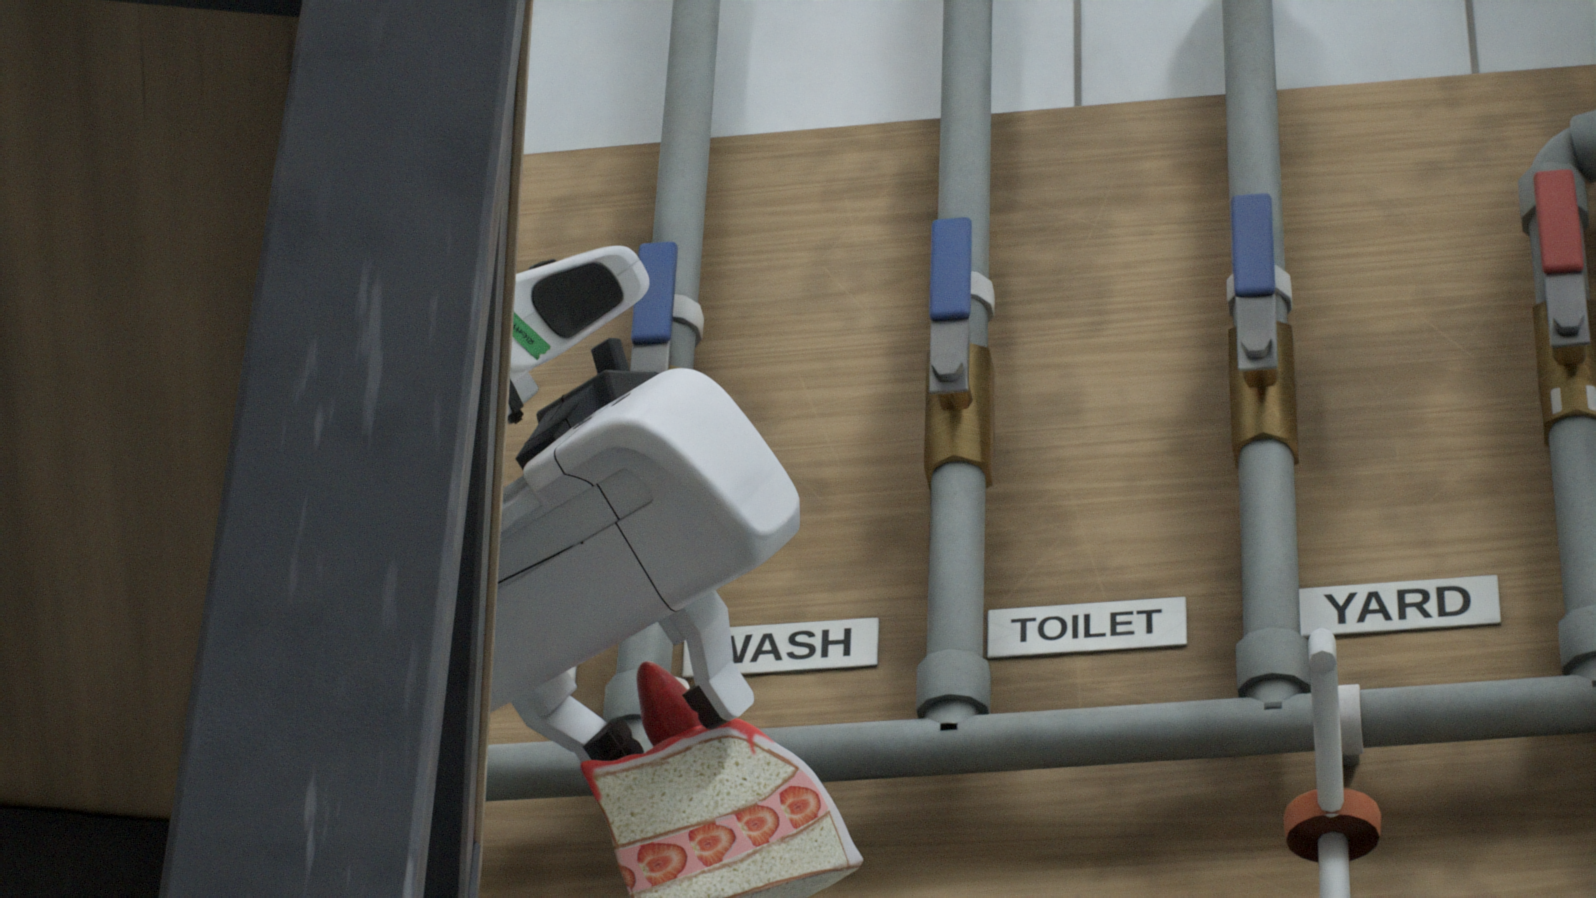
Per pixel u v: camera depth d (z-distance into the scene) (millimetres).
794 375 1920
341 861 605
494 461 926
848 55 2061
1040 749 1715
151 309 887
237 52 820
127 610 981
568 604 1462
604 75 2083
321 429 655
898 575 1836
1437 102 1955
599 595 1453
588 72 2086
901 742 1725
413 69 705
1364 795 1598
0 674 1006
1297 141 1955
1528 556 1780
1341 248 1909
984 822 1745
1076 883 1717
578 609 1461
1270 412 1795
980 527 1798
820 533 1858
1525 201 1853
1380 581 1786
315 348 665
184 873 601
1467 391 1843
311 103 698
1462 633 1761
